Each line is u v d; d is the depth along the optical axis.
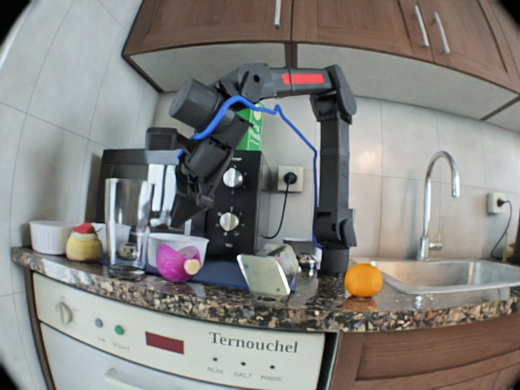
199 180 0.394
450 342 0.344
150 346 0.386
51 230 0.413
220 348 0.376
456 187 0.645
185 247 0.438
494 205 0.830
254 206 0.611
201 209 0.411
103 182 0.654
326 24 0.659
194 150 0.391
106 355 0.399
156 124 1.030
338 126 0.548
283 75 0.443
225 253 0.610
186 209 0.418
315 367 0.360
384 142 0.941
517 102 0.636
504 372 0.311
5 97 0.332
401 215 0.918
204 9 0.700
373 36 0.636
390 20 0.642
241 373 0.370
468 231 0.883
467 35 0.614
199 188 0.386
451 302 0.328
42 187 0.496
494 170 0.883
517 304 0.290
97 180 0.723
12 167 0.392
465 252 0.879
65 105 0.535
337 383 0.353
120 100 0.781
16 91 0.359
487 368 0.320
